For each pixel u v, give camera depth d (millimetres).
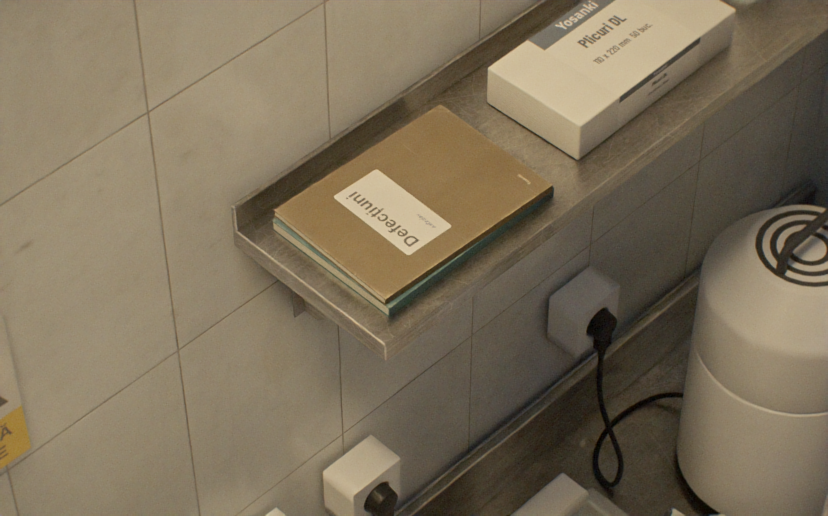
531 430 2553
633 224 2513
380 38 1923
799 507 2492
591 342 2471
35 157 1663
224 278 1945
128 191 1773
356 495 2245
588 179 1933
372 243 1852
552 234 1910
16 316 1752
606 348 2476
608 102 1939
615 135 1974
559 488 2464
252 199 1882
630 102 1967
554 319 2452
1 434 1807
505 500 2574
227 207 1889
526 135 1975
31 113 1632
